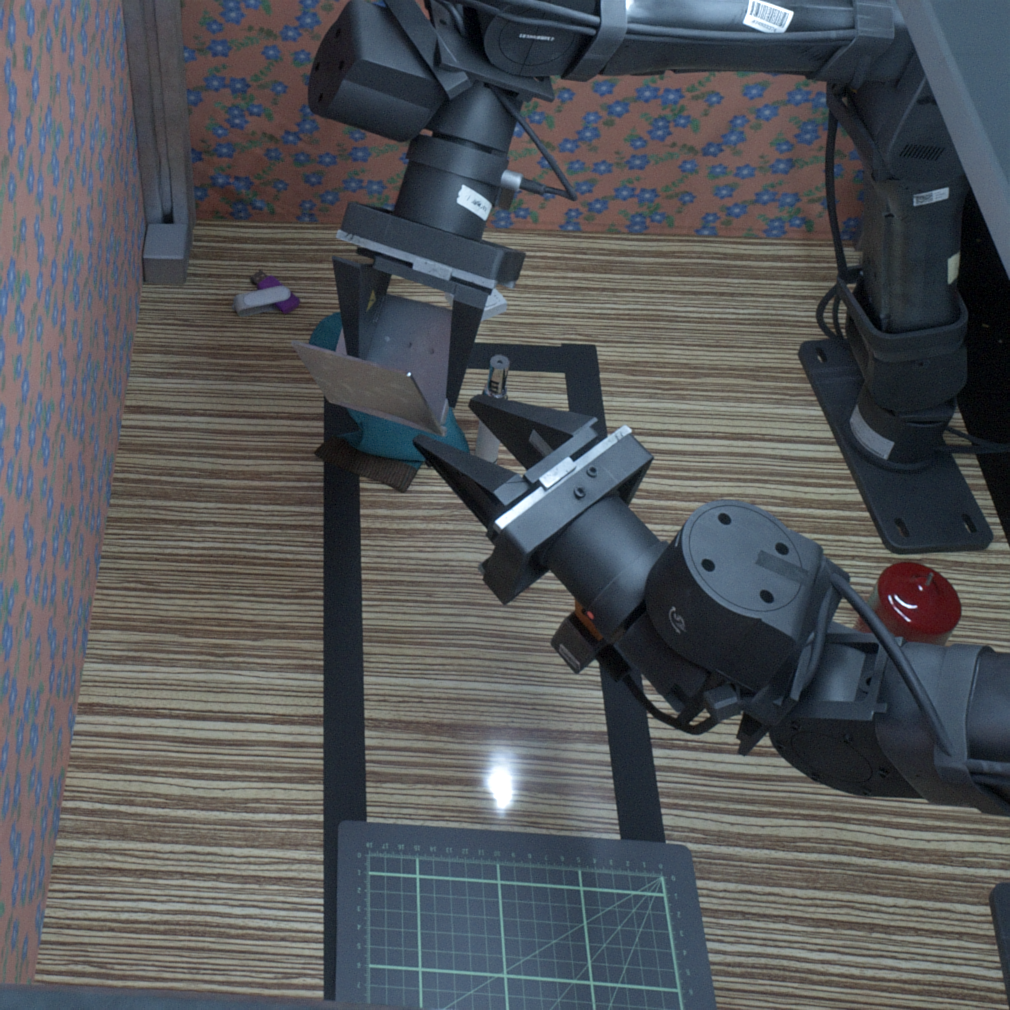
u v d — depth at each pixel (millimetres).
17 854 837
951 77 448
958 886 935
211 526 1113
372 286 914
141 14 1125
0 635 772
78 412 981
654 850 944
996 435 2206
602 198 1293
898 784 738
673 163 1258
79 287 970
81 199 968
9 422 775
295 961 905
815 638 740
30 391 825
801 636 739
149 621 1059
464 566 1087
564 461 813
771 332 1239
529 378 1207
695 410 1183
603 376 1208
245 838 954
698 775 980
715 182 1271
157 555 1096
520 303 1264
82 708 1015
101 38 1030
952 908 926
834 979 898
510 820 960
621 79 1195
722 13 822
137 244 1243
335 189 1304
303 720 1007
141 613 1064
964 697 695
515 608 1063
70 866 944
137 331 1248
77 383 974
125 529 1112
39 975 902
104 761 990
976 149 430
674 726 816
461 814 963
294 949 909
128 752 994
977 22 463
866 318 1032
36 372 840
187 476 1145
